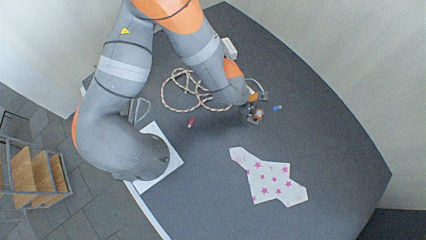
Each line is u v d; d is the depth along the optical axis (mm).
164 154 746
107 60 327
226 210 724
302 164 779
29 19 677
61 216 1301
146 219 1330
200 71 500
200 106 891
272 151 806
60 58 1120
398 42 446
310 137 823
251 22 1107
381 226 714
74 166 1482
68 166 1481
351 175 741
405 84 516
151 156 629
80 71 1384
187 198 745
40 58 964
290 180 744
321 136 822
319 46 925
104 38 1312
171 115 879
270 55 1000
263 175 767
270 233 678
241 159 794
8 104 1799
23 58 833
